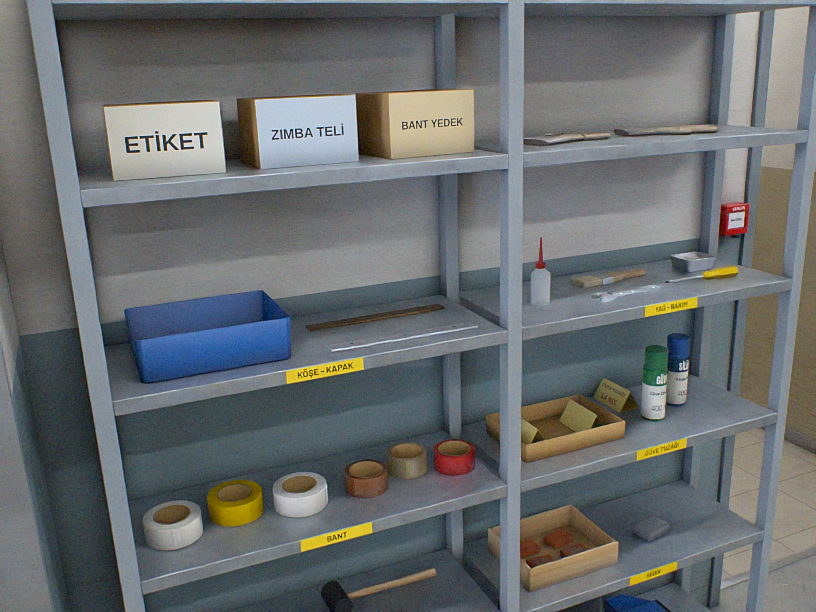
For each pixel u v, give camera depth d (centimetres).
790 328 208.3
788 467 370.4
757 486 354.9
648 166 218.2
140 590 152.3
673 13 198.4
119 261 167.9
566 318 178.4
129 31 157.5
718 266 219.0
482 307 189.1
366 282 192.5
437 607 198.3
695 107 219.7
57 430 171.6
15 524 133.3
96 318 136.2
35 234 160.0
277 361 157.9
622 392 220.3
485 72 191.2
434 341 166.3
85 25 154.1
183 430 183.2
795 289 205.3
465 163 157.3
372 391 200.9
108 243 166.1
